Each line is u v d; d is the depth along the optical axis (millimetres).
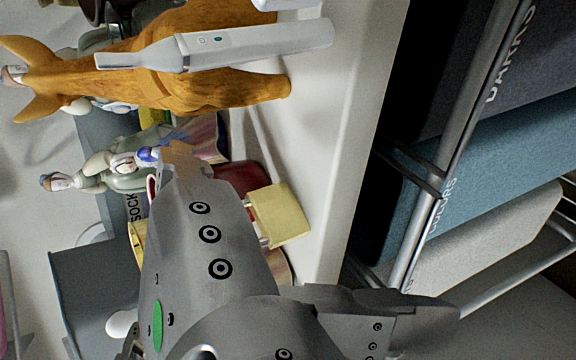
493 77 344
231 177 363
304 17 273
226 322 119
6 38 305
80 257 650
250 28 226
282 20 295
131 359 483
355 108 265
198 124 422
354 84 252
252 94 291
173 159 219
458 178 537
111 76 318
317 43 247
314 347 112
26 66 442
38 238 909
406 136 470
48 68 317
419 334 184
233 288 138
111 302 595
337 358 113
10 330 1012
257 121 374
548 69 496
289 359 105
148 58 203
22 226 874
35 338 1067
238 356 108
